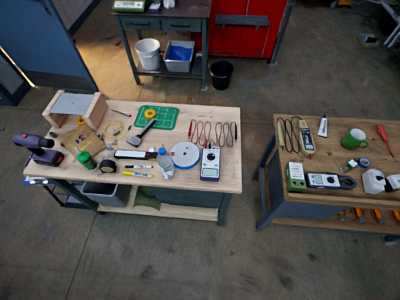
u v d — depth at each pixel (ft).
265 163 5.575
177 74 8.032
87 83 8.005
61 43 6.702
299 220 4.742
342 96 8.202
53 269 4.974
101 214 5.584
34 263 5.047
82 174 3.324
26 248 5.234
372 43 9.842
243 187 6.102
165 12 6.320
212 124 3.883
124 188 5.036
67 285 4.793
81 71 7.553
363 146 3.741
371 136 3.864
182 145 3.538
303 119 4.108
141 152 3.442
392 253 5.112
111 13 6.309
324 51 9.923
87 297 4.665
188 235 5.377
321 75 8.931
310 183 3.220
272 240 5.296
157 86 8.611
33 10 5.940
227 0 7.455
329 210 4.143
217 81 8.063
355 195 3.233
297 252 5.139
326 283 4.779
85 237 5.368
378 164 3.534
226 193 3.527
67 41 6.599
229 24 8.131
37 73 8.036
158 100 8.152
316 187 3.250
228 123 3.894
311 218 4.675
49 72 7.883
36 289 4.755
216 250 5.177
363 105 7.920
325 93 8.305
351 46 10.142
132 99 8.193
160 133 3.774
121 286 4.775
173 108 4.104
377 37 9.662
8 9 6.050
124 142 3.668
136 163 3.429
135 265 5.008
